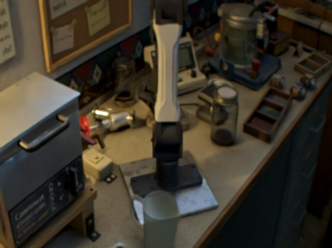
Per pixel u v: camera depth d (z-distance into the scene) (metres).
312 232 2.239
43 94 0.857
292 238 1.916
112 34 1.333
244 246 1.796
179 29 0.898
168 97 0.979
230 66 1.457
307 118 1.412
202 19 1.736
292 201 1.648
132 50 1.461
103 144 0.984
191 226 1.014
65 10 1.157
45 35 1.133
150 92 1.250
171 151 1.061
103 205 1.088
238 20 1.384
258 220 1.676
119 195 1.109
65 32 1.185
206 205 1.043
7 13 1.027
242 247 1.808
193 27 1.704
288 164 1.469
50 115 0.806
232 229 1.812
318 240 2.195
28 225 0.861
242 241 1.794
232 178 1.122
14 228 0.833
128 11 1.358
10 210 0.809
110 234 1.018
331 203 2.383
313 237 2.213
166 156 1.046
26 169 0.806
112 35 1.335
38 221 0.880
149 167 1.161
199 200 1.057
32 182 0.831
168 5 0.872
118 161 1.208
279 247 1.732
